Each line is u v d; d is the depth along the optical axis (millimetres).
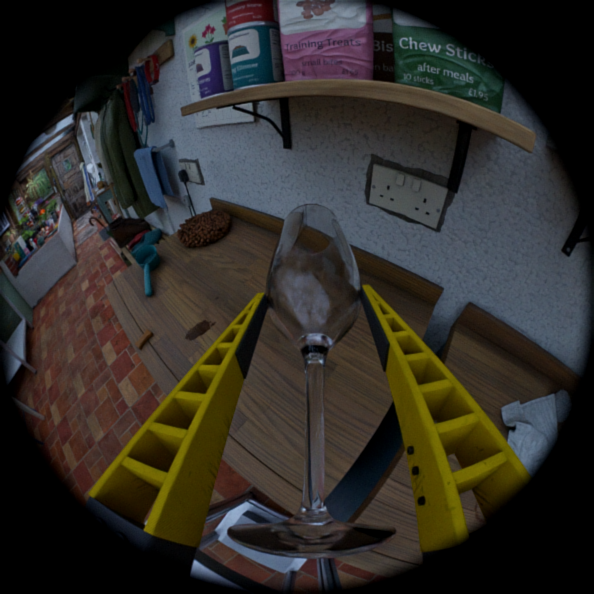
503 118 79
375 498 235
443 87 118
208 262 612
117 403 1138
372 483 330
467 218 318
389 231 457
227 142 565
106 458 851
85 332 1540
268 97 194
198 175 749
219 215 724
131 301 534
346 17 104
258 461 293
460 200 308
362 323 456
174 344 443
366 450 618
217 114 488
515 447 215
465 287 401
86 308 1742
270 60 194
